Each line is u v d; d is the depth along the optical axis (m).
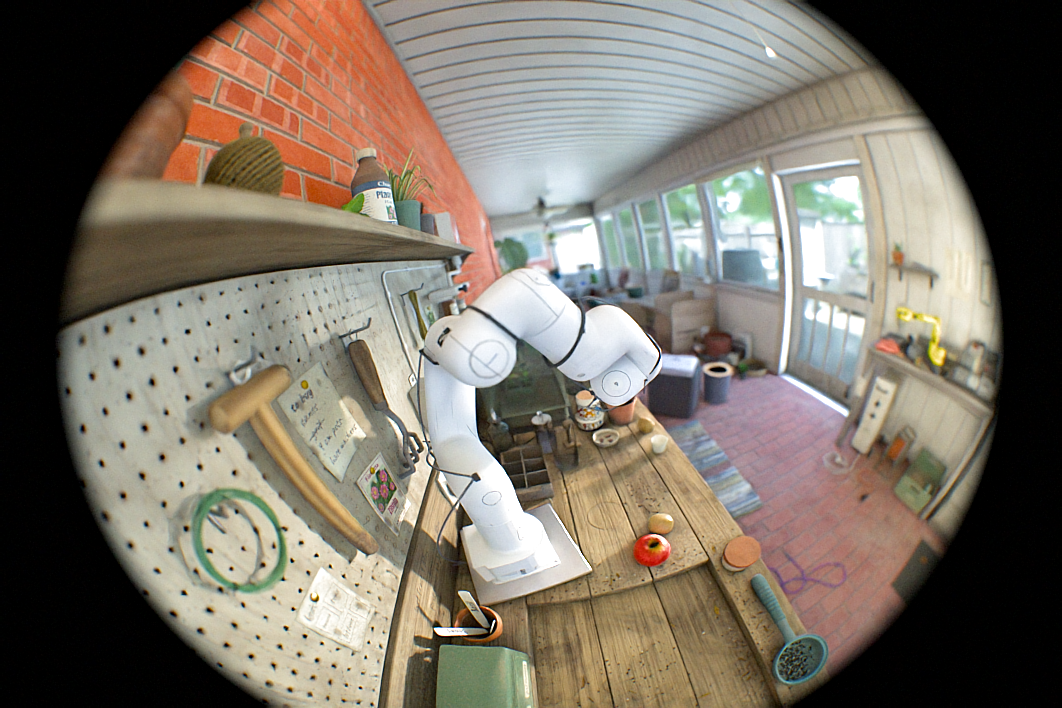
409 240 0.382
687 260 3.485
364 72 0.407
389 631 0.182
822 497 0.833
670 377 1.938
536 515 0.535
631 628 0.259
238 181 0.097
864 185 0.681
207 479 0.098
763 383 2.084
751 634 0.146
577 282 6.978
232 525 0.100
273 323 0.219
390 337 0.509
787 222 1.592
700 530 0.400
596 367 0.377
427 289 0.800
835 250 3.026
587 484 0.614
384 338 0.484
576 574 0.373
